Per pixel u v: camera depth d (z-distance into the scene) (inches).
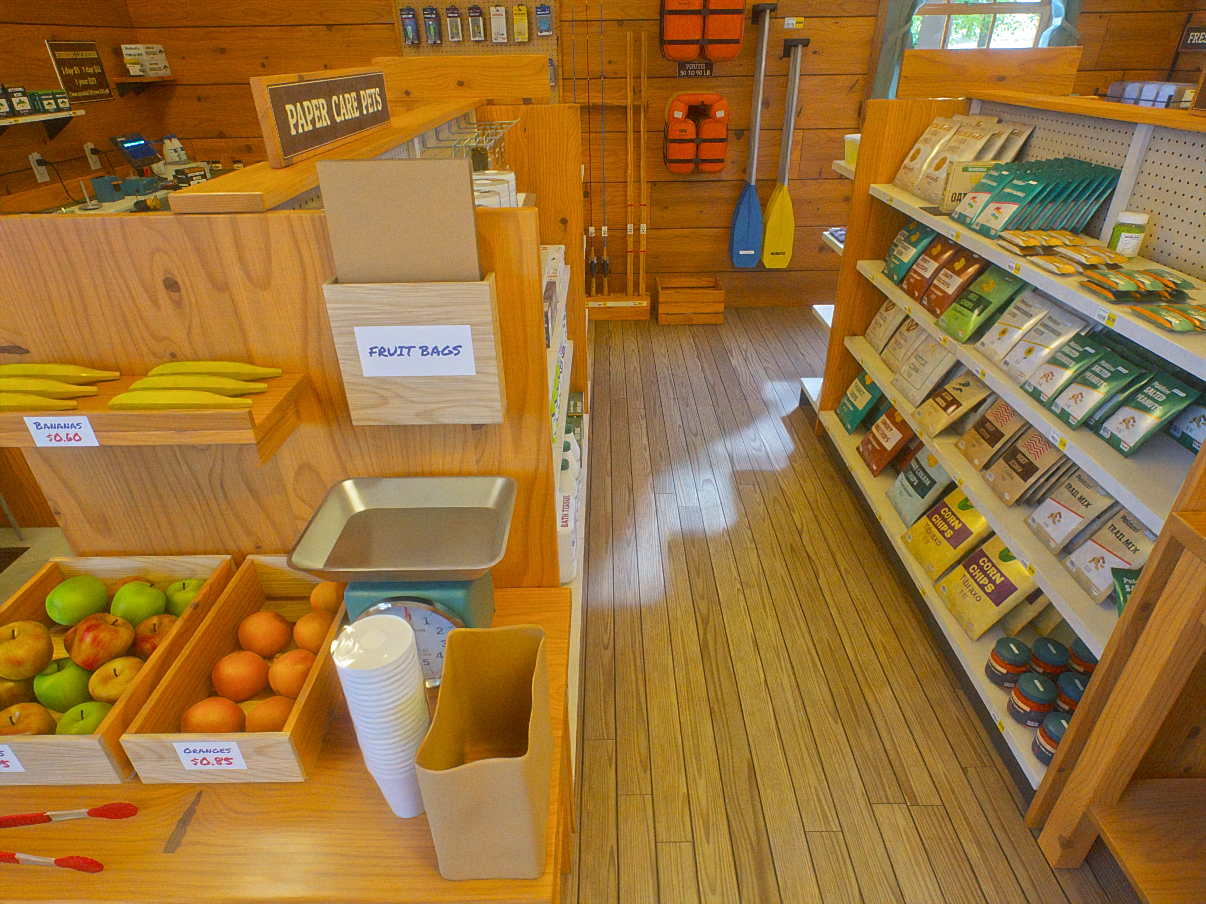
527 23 148.57
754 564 91.93
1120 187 68.03
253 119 159.10
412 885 30.06
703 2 138.32
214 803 33.47
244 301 36.79
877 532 96.77
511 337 37.85
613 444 120.05
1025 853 58.86
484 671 33.32
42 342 37.89
